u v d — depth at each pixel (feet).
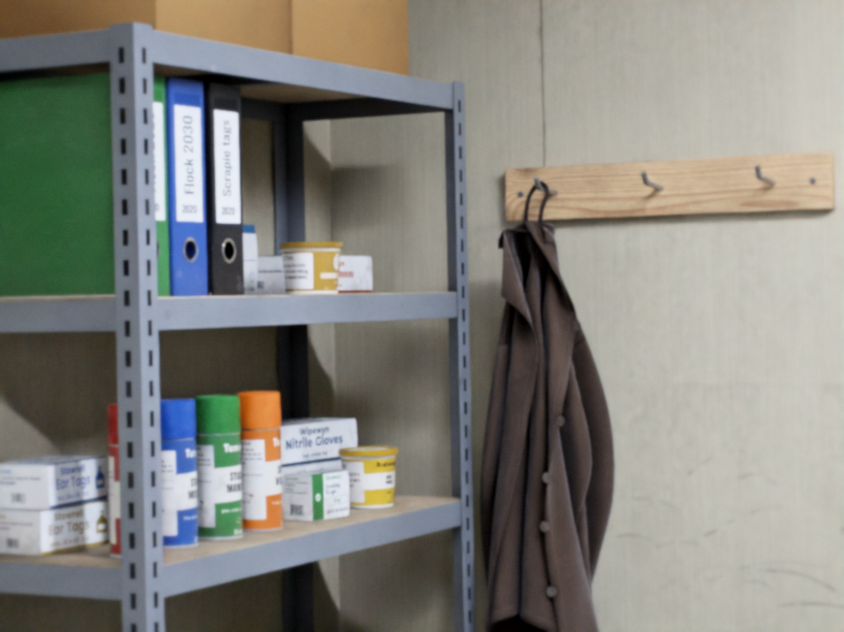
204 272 8.827
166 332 10.292
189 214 8.733
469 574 10.721
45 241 8.592
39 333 9.401
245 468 9.380
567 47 11.024
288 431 10.378
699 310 10.685
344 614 11.781
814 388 10.391
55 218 8.565
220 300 8.690
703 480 10.693
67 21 8.602
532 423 10.611
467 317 10.740
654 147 10.790
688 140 10.697
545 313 10.661
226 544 8.930
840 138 10.300
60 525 8.746
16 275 8.668
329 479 9.869
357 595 11.736
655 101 10.782
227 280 8.987
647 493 10.848
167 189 8.633
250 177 11.001
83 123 8.488
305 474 9.804
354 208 11.695
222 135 8.965
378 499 10.308
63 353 9.555
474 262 11.325
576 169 10.941
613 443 10.938
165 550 8.761
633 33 10.836
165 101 8.629
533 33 11.121
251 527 9.371
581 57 10.985
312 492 9.760
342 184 11.731
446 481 11.438
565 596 10.500
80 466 8.886
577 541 10.602
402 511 10.143
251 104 10.968
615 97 10.893
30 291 8.635
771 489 10.513
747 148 10.540
